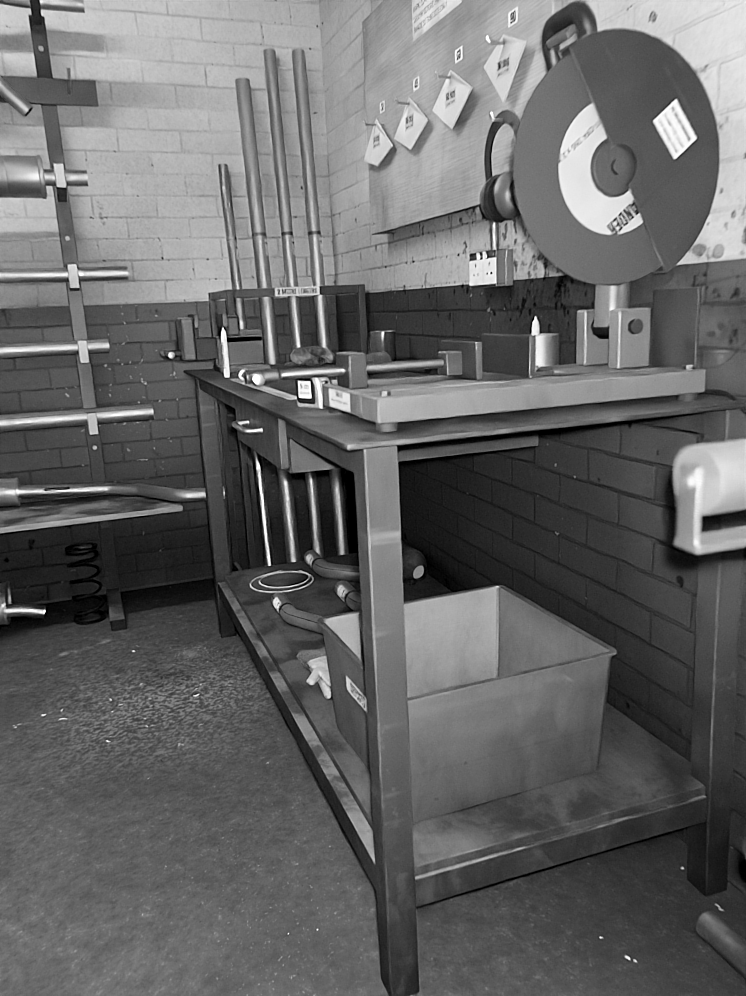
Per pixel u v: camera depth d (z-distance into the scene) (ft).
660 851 5.403
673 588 5.249
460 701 4.510
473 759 4.649
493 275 6.639
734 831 5.011
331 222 10.883
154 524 10.888
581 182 4.241
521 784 4.833
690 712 5.246
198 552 11.163
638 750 5.252
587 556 6.121
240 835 5.754
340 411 4.619
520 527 7.030
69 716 7.589
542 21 5.494
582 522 6.128
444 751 4.557
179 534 11.027
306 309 11.000
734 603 4.607
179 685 8.096
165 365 10.533
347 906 5.035
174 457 10.801
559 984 4.414
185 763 6.698
